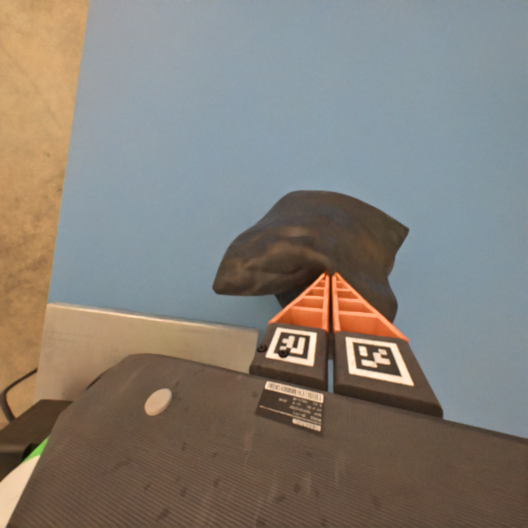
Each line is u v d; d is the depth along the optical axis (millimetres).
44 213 950
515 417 322
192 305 259
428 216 285
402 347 60
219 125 249
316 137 262
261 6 246
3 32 890
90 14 228
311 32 254
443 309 297
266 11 247
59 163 944
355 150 269
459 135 283
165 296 255
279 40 250
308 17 252
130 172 242
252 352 257
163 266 252
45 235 956
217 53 244
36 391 233
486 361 310
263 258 158
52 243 961
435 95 276
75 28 918
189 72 242
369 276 172
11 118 913
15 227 941
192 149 248
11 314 961
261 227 193
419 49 269
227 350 253
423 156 279
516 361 316
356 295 101
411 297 290
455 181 286
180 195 249
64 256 240
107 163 239
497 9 277
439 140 280
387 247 193
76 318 233
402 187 279
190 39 240
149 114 240
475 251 297
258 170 257
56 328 231
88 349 236
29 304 967
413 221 284
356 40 260
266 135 256
